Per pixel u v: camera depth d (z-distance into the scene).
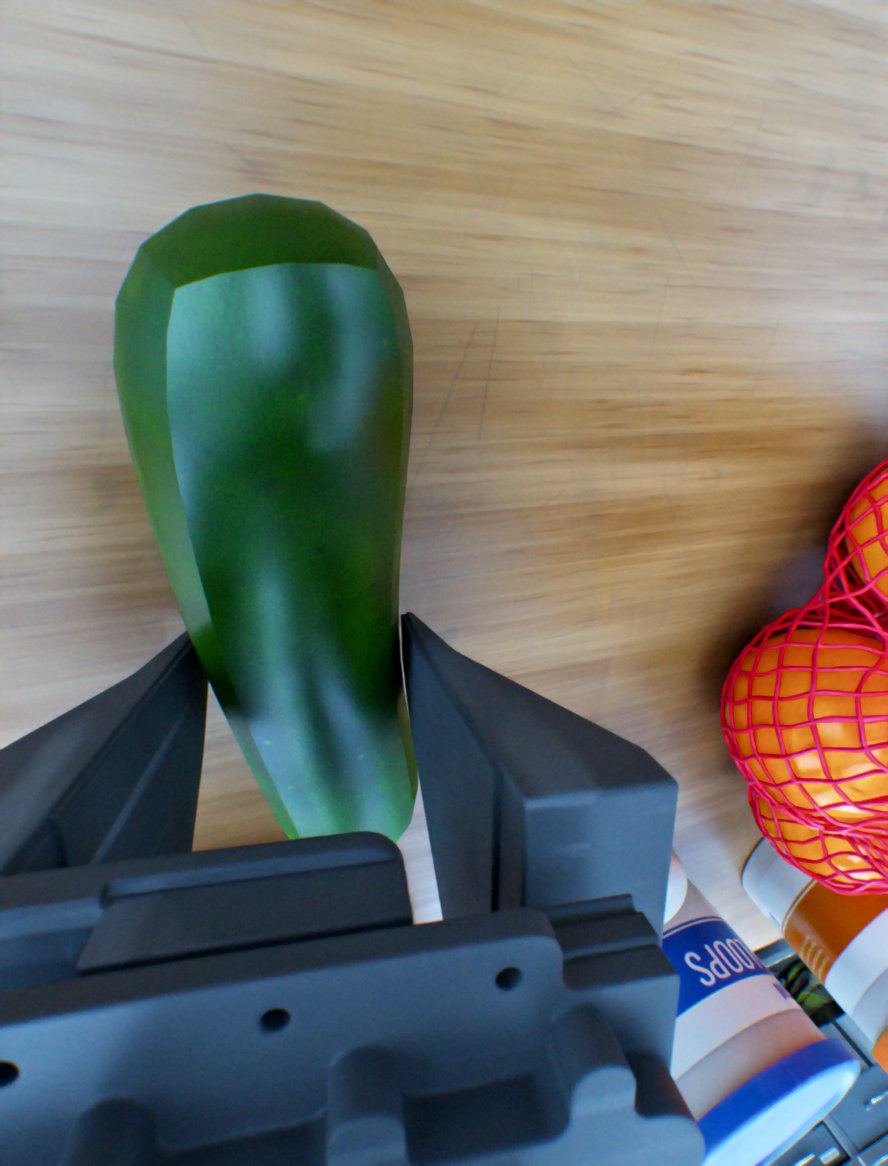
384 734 0.132
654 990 0.055
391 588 0.114
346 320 0.074
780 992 0.256
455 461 0.151
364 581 0.104
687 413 0.172
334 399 0.078
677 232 0.145
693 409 0.173
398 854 0.064
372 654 0.118
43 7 0.090
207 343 0.071
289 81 0.104
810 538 0.223
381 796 0.139
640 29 0.121
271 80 0.103
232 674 0.110
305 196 0.113
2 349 0.107
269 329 0.071
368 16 0.104
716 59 0.129
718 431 0.180
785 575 0.228
